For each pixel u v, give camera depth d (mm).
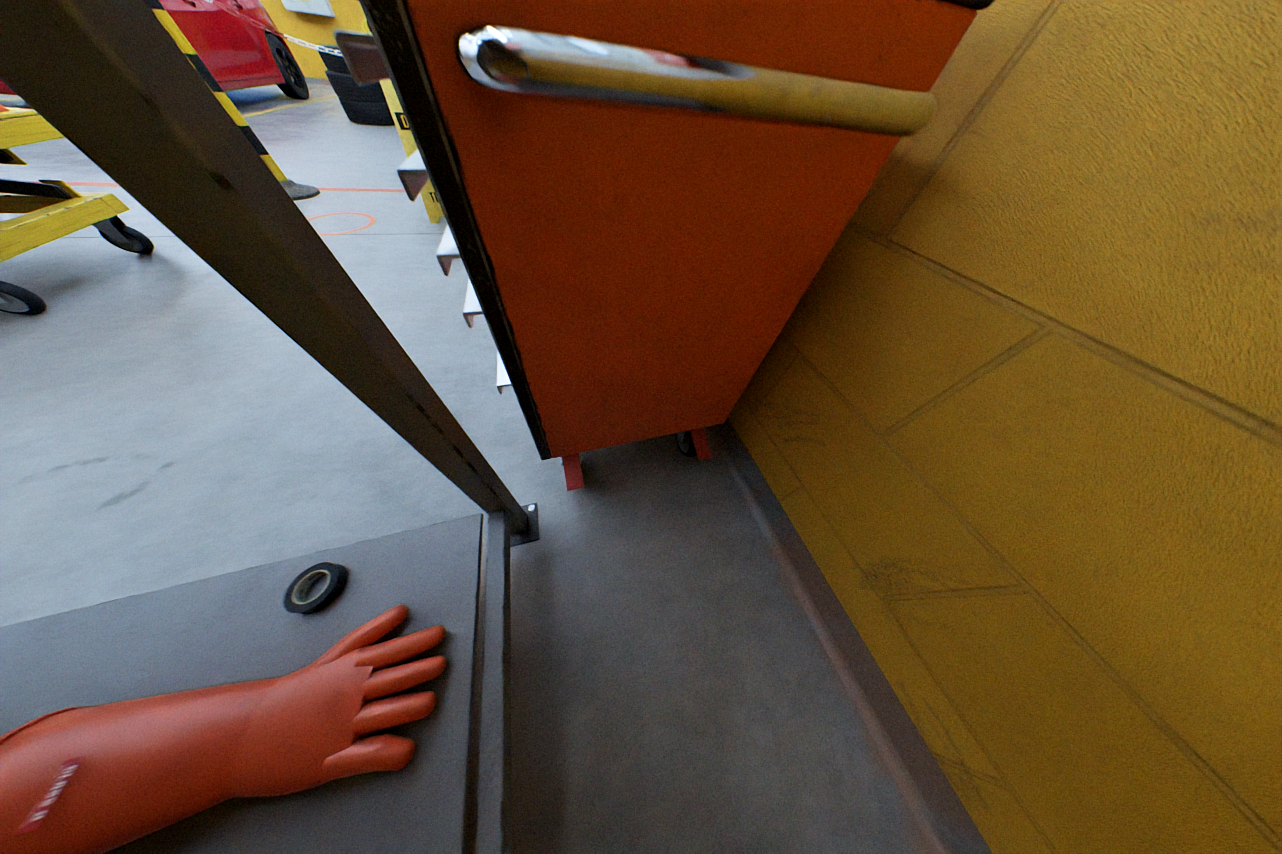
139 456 681
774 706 498
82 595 514
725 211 292
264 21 3774
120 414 746
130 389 797
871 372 406
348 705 312
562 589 582
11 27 91
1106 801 266
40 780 239
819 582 566
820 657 548
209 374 854
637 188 254
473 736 447
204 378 843
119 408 757
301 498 652
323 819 284
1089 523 250
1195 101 185
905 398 371
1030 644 298
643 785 431
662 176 252
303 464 703
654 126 224
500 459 757
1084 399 243
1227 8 173
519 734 453
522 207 241
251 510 627
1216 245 186
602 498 713
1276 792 195
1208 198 186
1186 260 195
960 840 394
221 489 649
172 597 382
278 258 154
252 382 849
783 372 567
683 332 413
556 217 254
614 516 687
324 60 3105
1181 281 198
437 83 178
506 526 497
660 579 609
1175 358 204
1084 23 216
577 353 388
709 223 297
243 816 282
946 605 364
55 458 661
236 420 764
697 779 439
